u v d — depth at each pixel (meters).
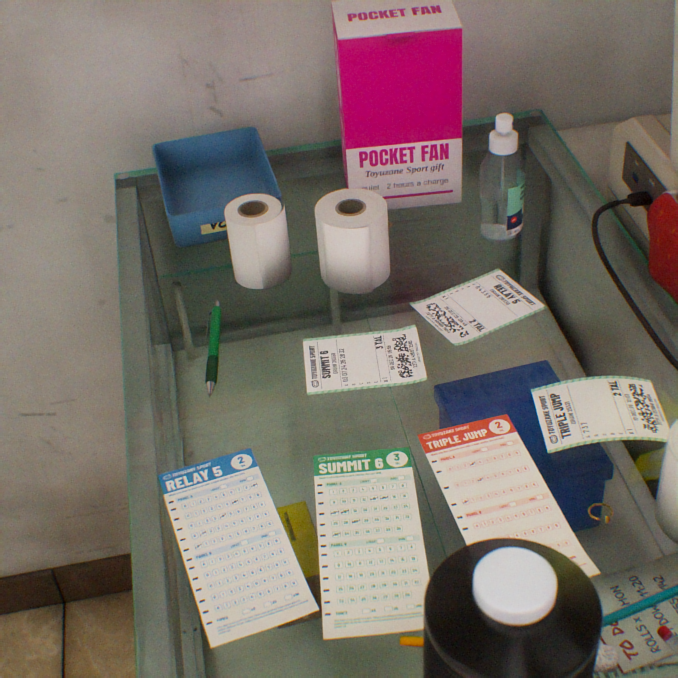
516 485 0.877
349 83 1.101
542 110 1.386
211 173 1.284
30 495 1.641
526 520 0.848
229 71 1.272
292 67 1.284
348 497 0.878
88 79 1.246
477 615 0.582
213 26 1.234
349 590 0.807
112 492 1.669
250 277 1.096
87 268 1.406
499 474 0.887
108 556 1.758
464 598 0.592
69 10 1.192
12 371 1.488
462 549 0.625
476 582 0.577
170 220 1.143
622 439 0.896
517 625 0.570
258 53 1.265
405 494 0.876
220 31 1.240
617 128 1.167
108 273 1.417
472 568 0.609
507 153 1.080
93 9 1.197
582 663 0.566
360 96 1.111
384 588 0.806
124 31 1.219
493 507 0.860
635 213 1.158
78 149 1.299
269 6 1.232
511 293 1.072
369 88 1.106
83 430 1.579
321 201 1.078
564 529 0.838
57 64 1.228
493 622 0.575
